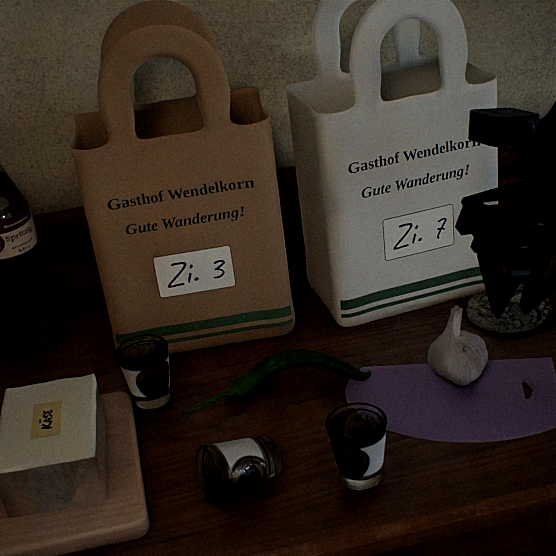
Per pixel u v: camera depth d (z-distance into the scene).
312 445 0.867
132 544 0.781
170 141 0.920
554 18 1.172
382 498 0.796
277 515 0.792
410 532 0.768
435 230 1.013
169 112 1.021
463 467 0.818
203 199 0.952
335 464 0.841
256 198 0.957
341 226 0.977
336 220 0.974
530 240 0.755
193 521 0.797
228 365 0.997
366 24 0.893
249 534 0.776
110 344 1.060
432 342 0.992
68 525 0.784
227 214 0.963
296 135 1.017
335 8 0.993
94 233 0.954
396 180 0.974
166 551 0.769
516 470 0.806
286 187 1.158
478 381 0.920
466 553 0.831
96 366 1.024
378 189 0.973
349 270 1.002
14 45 1.058
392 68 1.041
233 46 1.109
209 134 0.922
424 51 1.158
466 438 0.849
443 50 0.926
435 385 0.922
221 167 0.939
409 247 1.013
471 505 0.778
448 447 0.843
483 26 1.158
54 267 1.121
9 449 0.800
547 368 0.926
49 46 1.066
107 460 0.854
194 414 0.929
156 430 0.913
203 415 0.926
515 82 1.200
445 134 0.967
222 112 0.914
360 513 0.783
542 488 0.785
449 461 0.827
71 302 1.140
